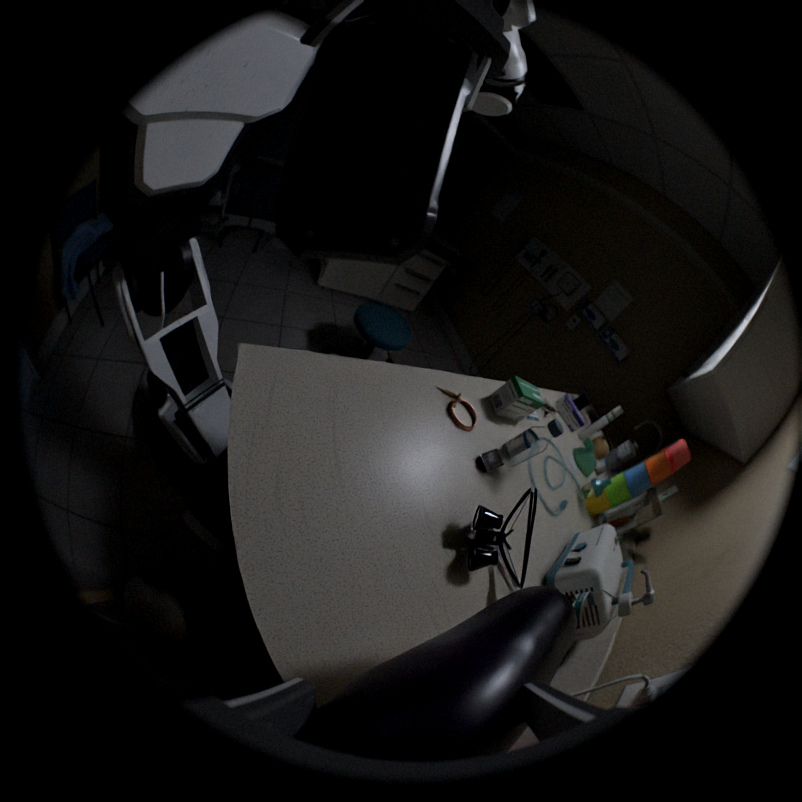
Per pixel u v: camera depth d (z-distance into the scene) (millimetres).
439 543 225
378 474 242
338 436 242
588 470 621
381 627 135
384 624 139
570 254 1478
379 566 178
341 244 76
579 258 1415
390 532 207
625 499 395
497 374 2091
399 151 57
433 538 226
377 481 236
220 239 1388
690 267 617
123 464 408
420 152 58
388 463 257
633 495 379
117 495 319
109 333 515
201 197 152
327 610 127
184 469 541
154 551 339
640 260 977
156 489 493
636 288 1047
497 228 2099
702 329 620
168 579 239
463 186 2179
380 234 77
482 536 238
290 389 240
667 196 564
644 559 259
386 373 344
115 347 540
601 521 487
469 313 2411
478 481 317
